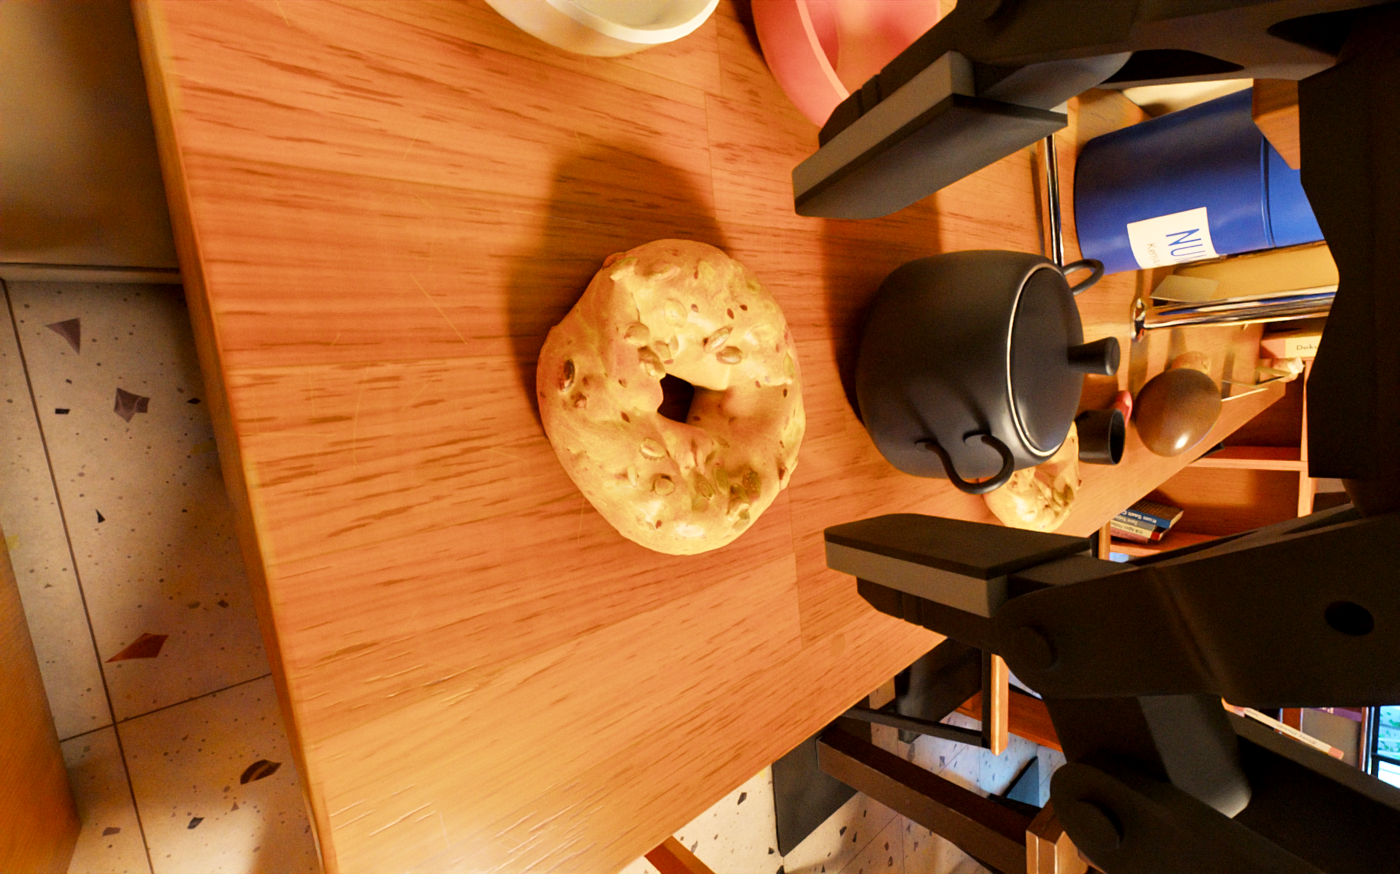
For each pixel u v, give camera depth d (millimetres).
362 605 137
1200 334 698
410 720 145
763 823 1589
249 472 123
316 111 127
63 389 718
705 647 207
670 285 156
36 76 320
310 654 131
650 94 182
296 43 124
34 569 709
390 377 138
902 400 225
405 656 143
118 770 765
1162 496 1839
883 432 239
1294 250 532
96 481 740
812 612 245
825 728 1716
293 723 132
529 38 156
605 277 155
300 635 129
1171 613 56
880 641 280
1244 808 68
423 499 144
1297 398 1578
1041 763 2912
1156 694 58
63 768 724
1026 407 210
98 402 738
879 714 1166
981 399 208
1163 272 578
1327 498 1470
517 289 157
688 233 194
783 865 1652
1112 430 442
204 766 821
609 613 181
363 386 135
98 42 298
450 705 151
